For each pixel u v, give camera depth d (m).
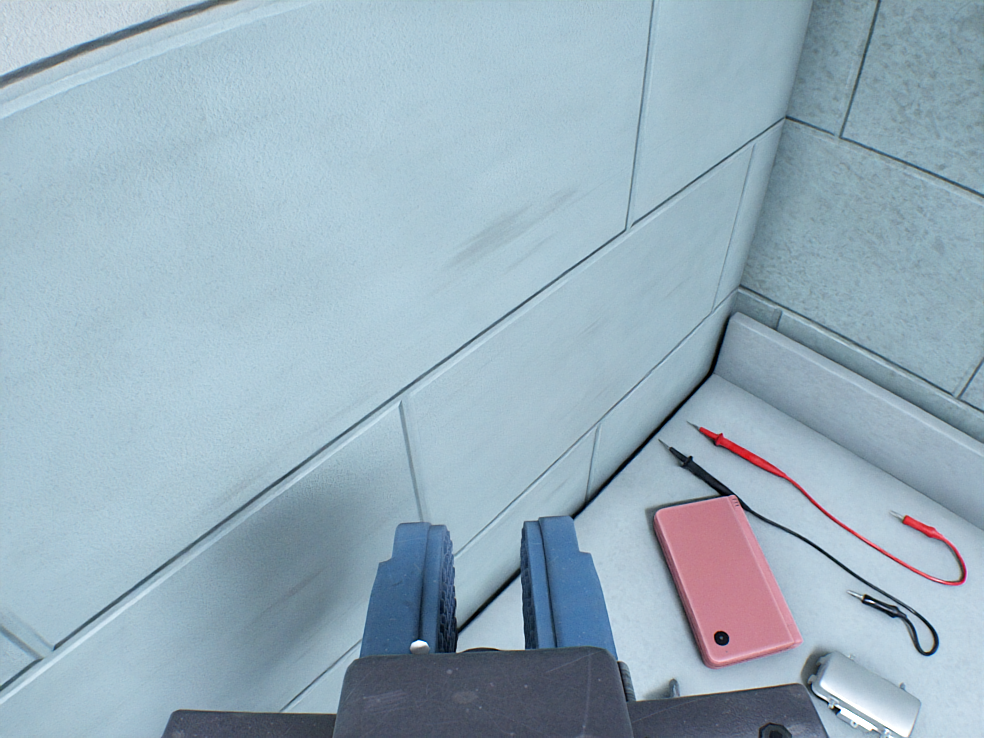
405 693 0.068
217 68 0.186
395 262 0.290
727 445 0.702
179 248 0.207
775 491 0.668
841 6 0.487
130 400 0.220
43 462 0.203
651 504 0.662
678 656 0.550
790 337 0.710
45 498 0.209
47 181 0.164
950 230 0.522
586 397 0.537
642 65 0.358
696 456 0.704
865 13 0.476
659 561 0.617
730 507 0.632
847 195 0.577
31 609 0.224
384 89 0.237
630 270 0.481
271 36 0.193
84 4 0.148
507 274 0.361
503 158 0.309
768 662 0.541
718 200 0.548
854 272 0.613
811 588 0.589
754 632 0.541
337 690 0.461
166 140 0.185
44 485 0.207
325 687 0.444
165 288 0.210
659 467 0.695
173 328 0.220
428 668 0.071
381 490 0.373
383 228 0.274
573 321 0.451
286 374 0.273
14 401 0.185
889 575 0.593
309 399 0.291
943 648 0.536
